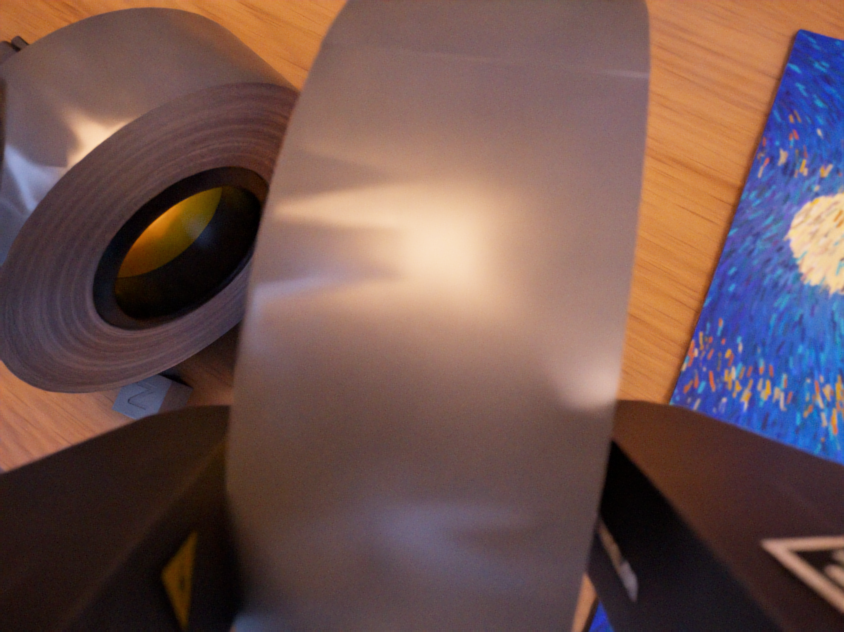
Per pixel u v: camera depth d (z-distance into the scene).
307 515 0.082
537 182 0.080
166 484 0.075
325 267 0.080
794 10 0.321
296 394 0.080
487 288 0.077
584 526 0.076
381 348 0.078
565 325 0.075
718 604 0.058
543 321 0.076
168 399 0.290
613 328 0.075
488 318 0.077
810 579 0.053
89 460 0.083
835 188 0.292
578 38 0.091
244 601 0.089
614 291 0.075
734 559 0.057
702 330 0.283
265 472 0.082
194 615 0.076
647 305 0.292
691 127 0.312
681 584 0.066
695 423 0.095
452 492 0.078
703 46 0.322
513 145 0.082
